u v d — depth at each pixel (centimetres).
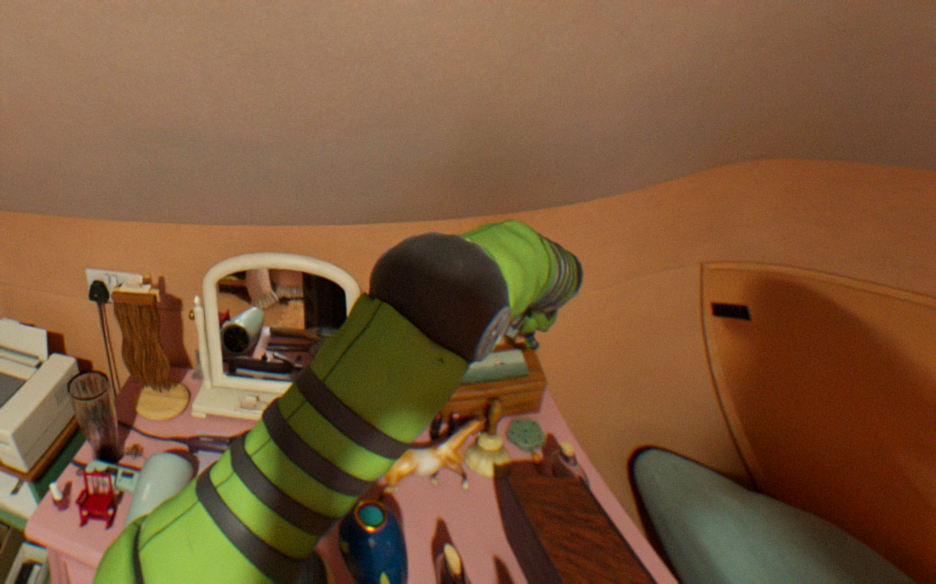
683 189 64.0
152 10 40.4
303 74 45.6
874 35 31.4
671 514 54.8
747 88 40.8
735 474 59.0
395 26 38.6
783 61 36.0
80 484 55.7
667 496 55.6
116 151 66.7
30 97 56.4
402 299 25.2
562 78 42.1
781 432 59.4
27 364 90.0
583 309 69.1
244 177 69.2
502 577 37.1
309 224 86.6
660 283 63.5
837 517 58.6
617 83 41.9
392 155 58.5
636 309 64.7
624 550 33.7
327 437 20.6
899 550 57.5
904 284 54.2
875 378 56.9
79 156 70.3
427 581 37.1
